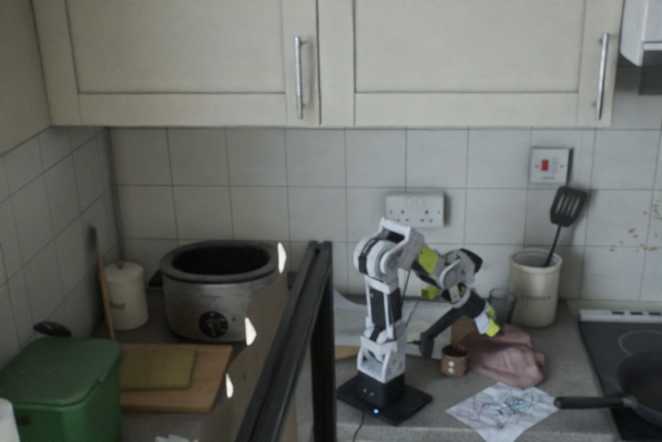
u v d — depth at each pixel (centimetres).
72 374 146.6
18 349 164.9
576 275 210.8
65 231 185.9
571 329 198.9
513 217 206.8
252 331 55.9
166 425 165.8
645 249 206.3
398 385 169.7
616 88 192.5
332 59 167.4
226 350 189.0
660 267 207.7
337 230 212.9
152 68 172.7
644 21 144.1
